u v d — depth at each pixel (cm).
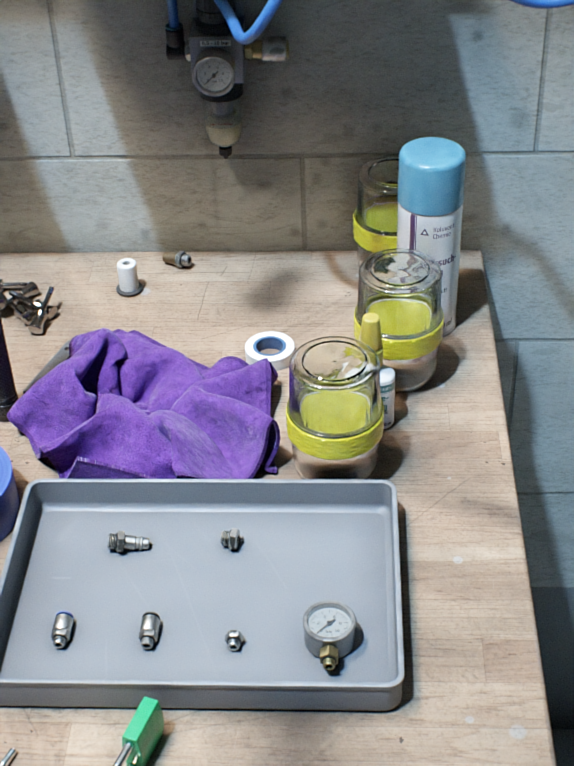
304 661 100.9
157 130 138.9
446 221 124.9
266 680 99.6
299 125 137.8
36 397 121.6
